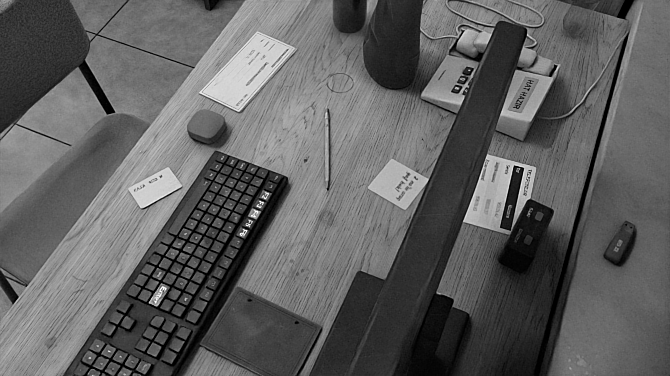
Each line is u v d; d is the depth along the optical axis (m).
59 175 1.445
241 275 1.007
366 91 1.220
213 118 1.140
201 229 1.026
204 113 1.147
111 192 1.088
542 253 1.035
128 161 1.124
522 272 1.008
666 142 0.831
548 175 1.119
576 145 1.156
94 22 2.379
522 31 0.703
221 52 1.272
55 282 0.996
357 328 0.947
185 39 2.336
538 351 0.946
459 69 1.221
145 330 0.933
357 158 1.134
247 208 1.054
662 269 0.731
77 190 1.424
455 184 0.591
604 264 0.733
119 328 0.940
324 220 1.063
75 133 2.094
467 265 1.021
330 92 1.218
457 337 0.941
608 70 1.258
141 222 1.057
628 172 0.804
